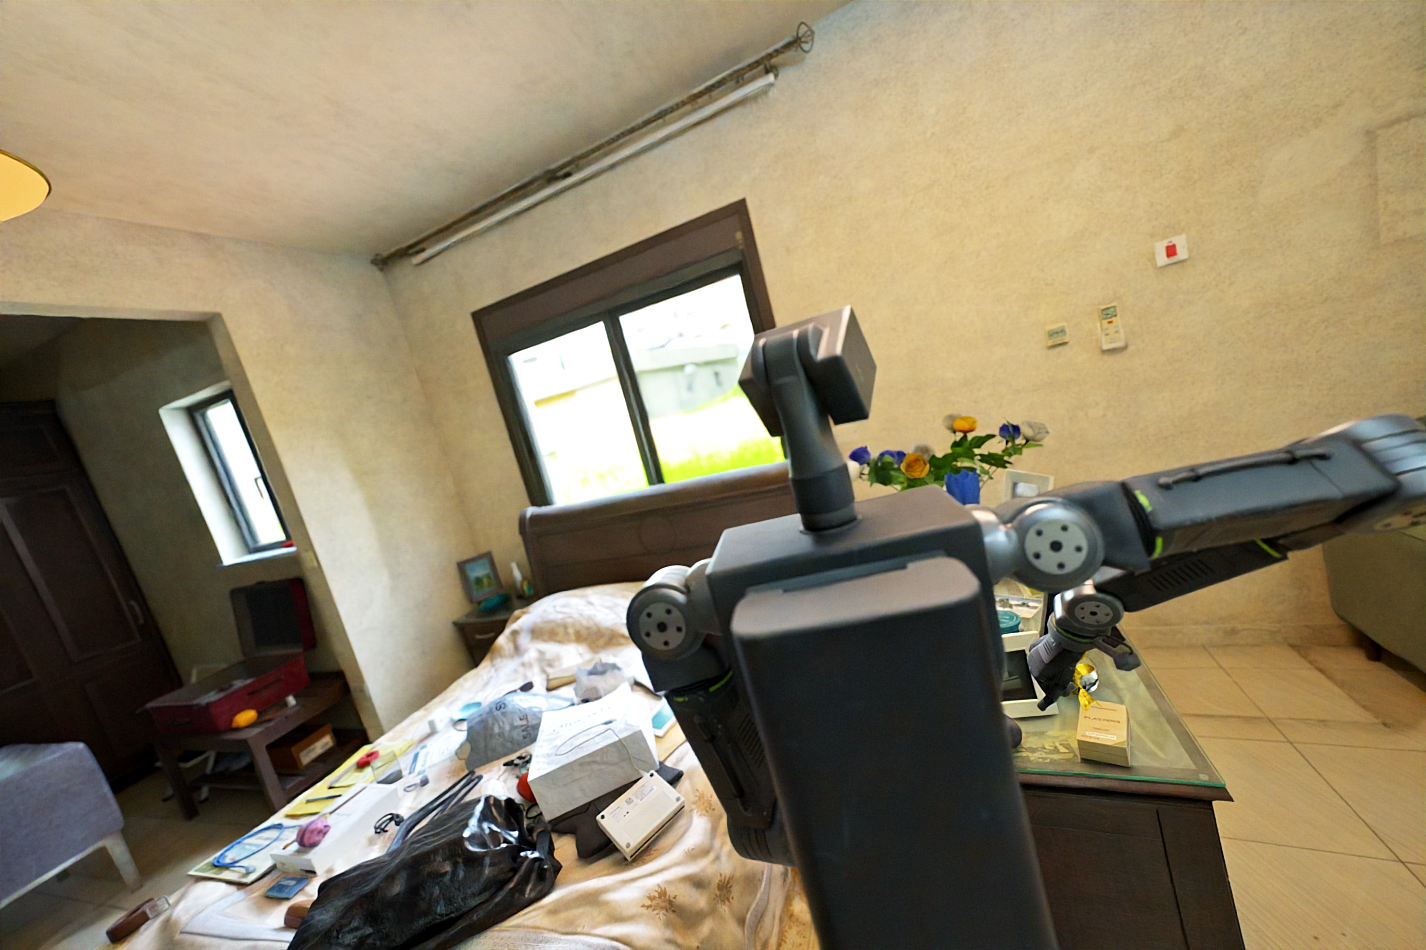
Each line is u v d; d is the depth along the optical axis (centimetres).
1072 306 217.6
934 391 243.6
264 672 327.1
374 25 172.3
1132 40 195.1
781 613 46.5
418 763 198.1
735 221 258.4
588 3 184.8
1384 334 189.8
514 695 203.0
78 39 158.1
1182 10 189.6
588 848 132.7
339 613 289.0
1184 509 54.4
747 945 129.6
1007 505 61.5
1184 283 203.9
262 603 335.4
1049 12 201.2
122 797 359.7
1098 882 92.1
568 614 269.4
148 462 350.4
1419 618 167.0
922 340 240.6
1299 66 183.4
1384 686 190.2
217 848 273.8
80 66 166.2
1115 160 203.2
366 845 162.6
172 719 292.0
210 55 170.4
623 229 280.6
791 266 254.1
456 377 344.9
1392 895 134.7
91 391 353.4
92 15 152.2
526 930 112.8
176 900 161.0
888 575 48.2
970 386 237.7
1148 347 211.9
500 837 127.6
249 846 175.6
